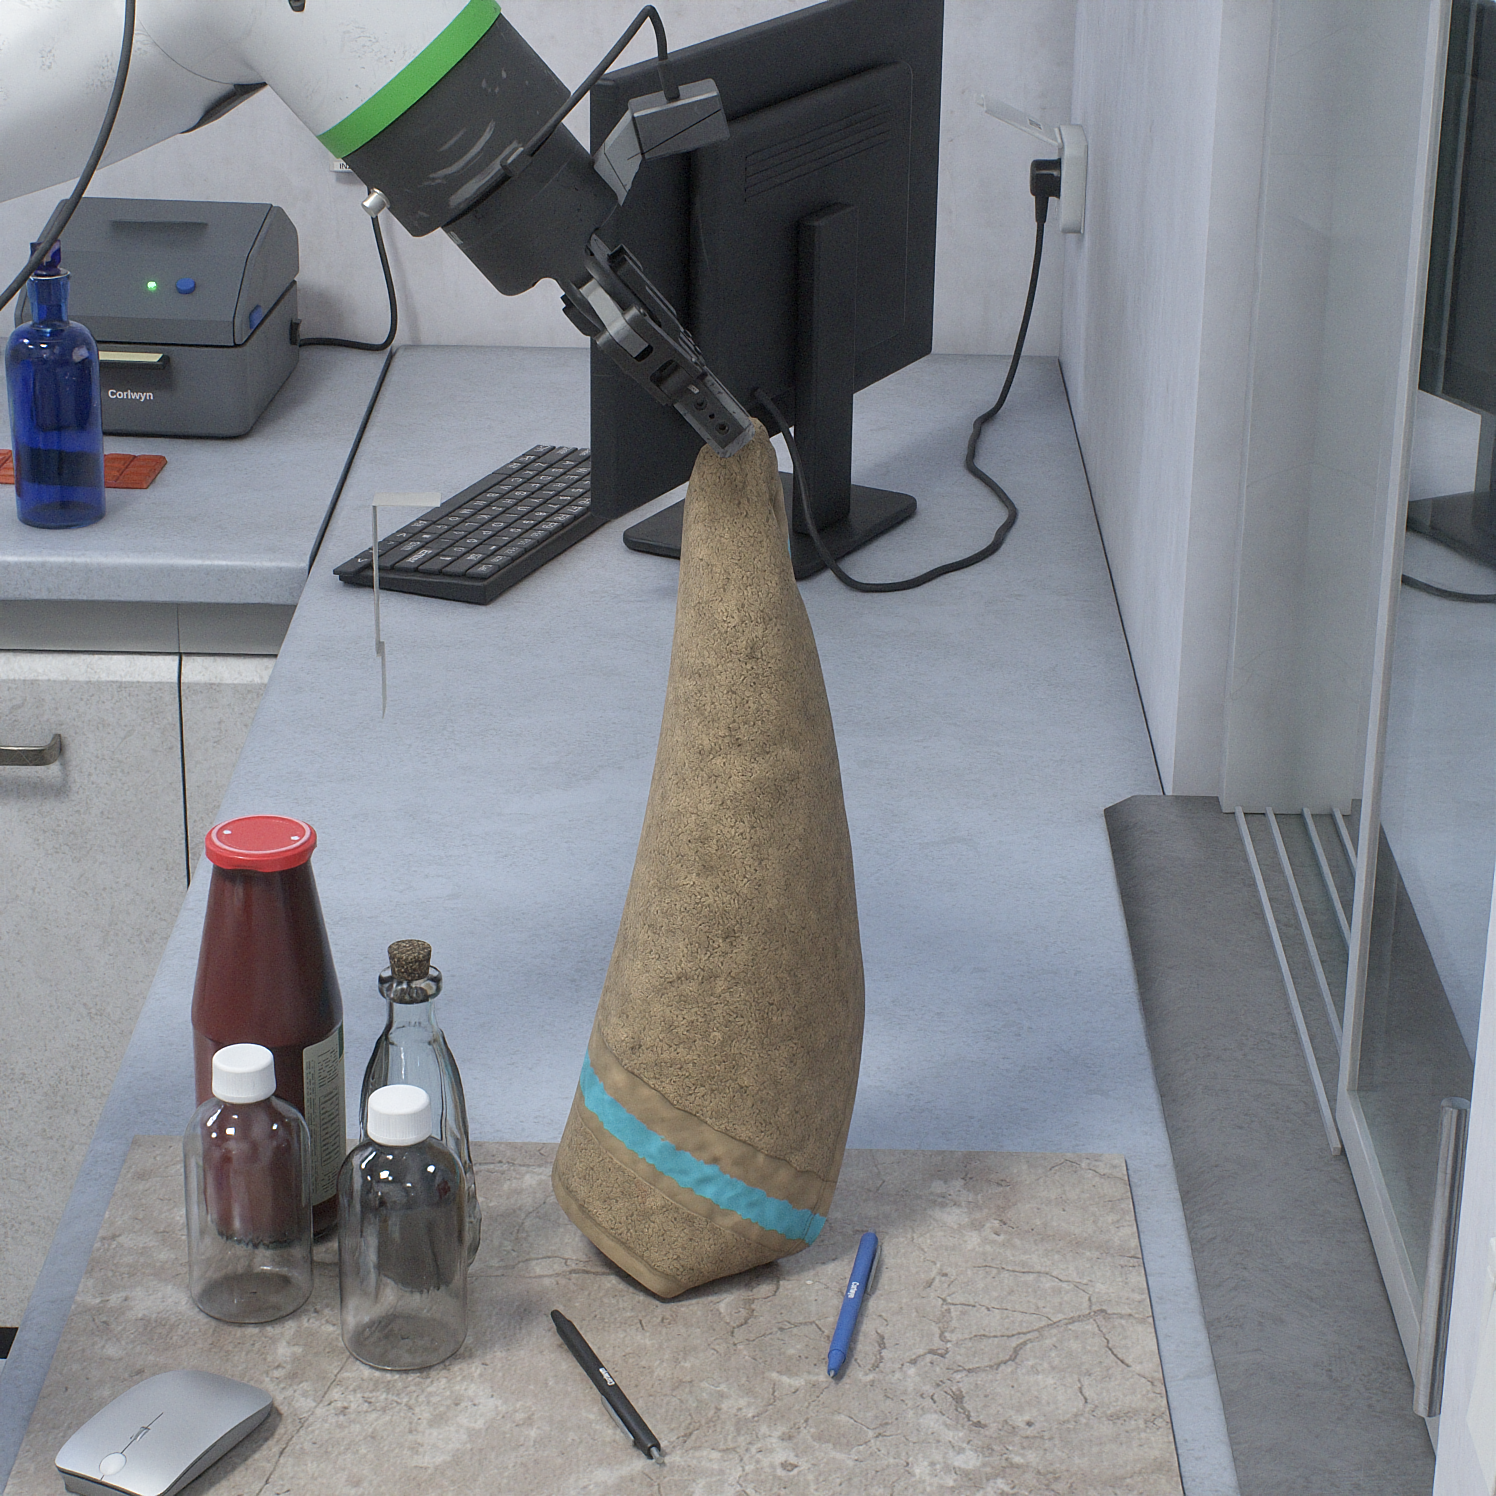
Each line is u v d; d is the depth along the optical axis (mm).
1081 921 2240
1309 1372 1729
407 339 3445
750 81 2738
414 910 2241
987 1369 1747
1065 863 2322
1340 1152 1935
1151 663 2543
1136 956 2184
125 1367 1738
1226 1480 1667
